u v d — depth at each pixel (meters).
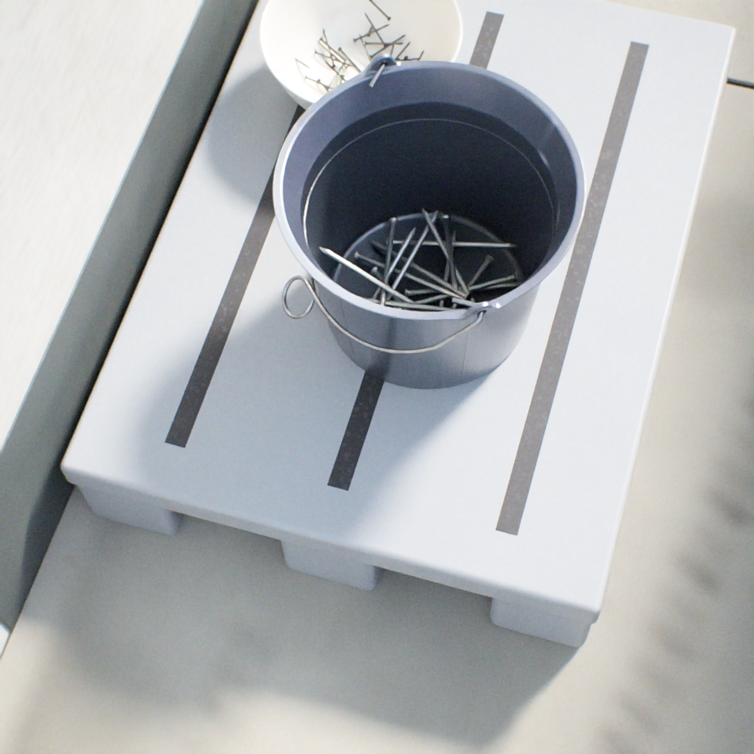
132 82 1.614
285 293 1.594
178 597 1.677
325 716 1.610
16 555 1.614
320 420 1.609
